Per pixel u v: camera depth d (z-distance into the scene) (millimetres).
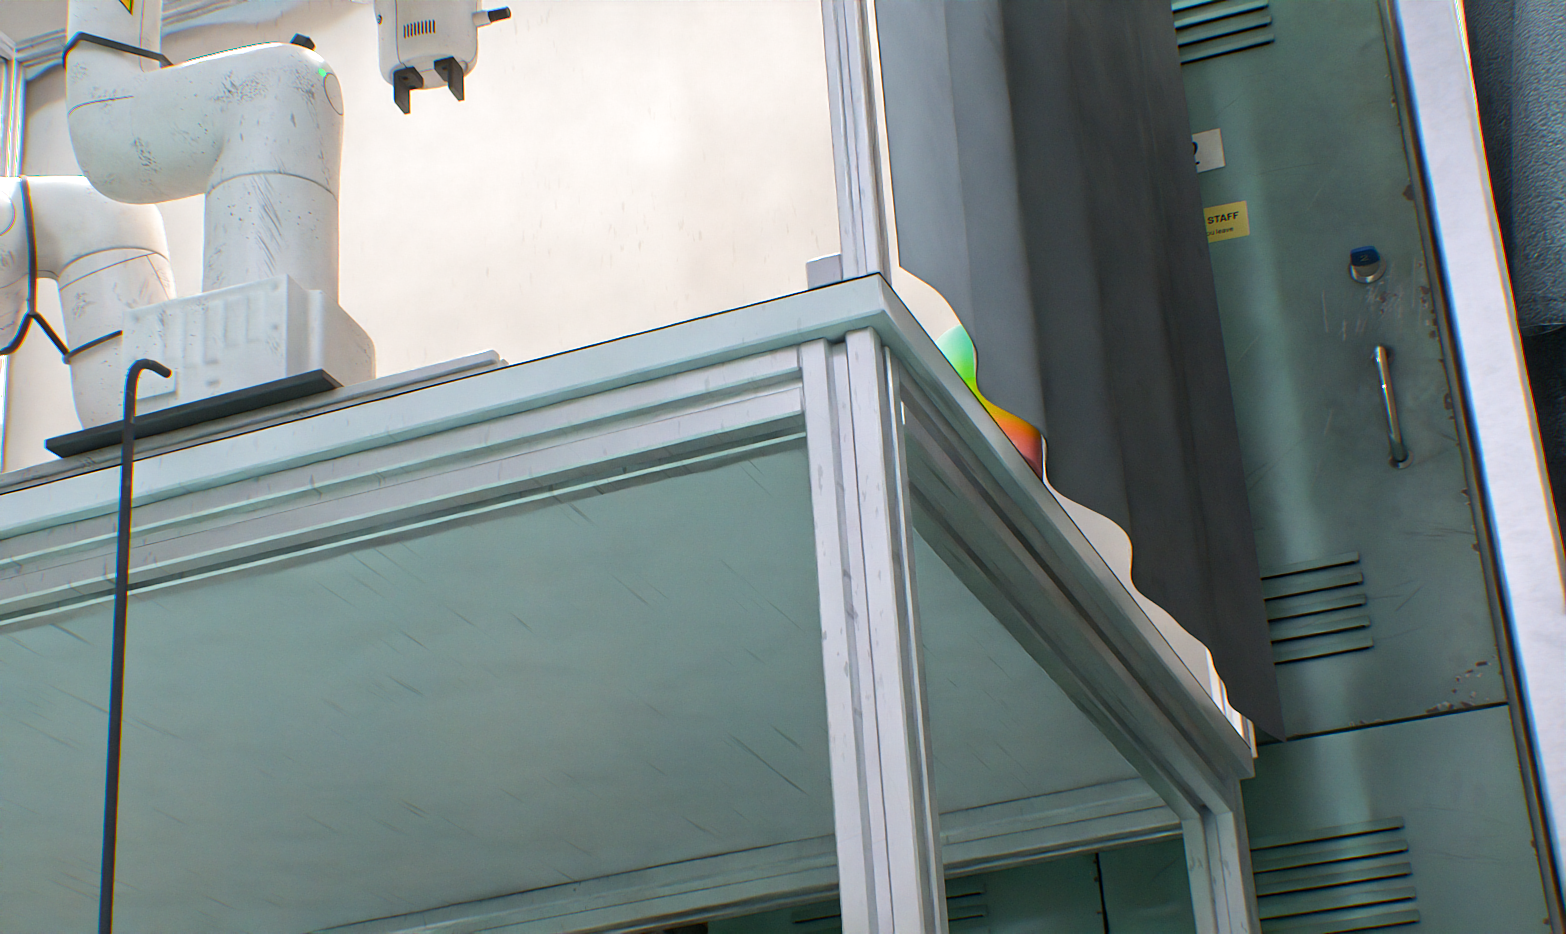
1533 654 1370
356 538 1484
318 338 1550
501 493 1442
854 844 1277
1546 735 1352
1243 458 2348
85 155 1695
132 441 1450
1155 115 2207
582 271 2498
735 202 2464
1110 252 1913
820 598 1333
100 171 1695
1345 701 2236
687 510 1570
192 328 1549
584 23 2608
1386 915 2158
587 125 2559
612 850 2124
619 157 2525
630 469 1434
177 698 1782
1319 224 2411
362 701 1807
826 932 2305
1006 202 1610
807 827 2103
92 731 1825
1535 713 1358
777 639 1755
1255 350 2384
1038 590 1606
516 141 2594
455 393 1452
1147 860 2240
